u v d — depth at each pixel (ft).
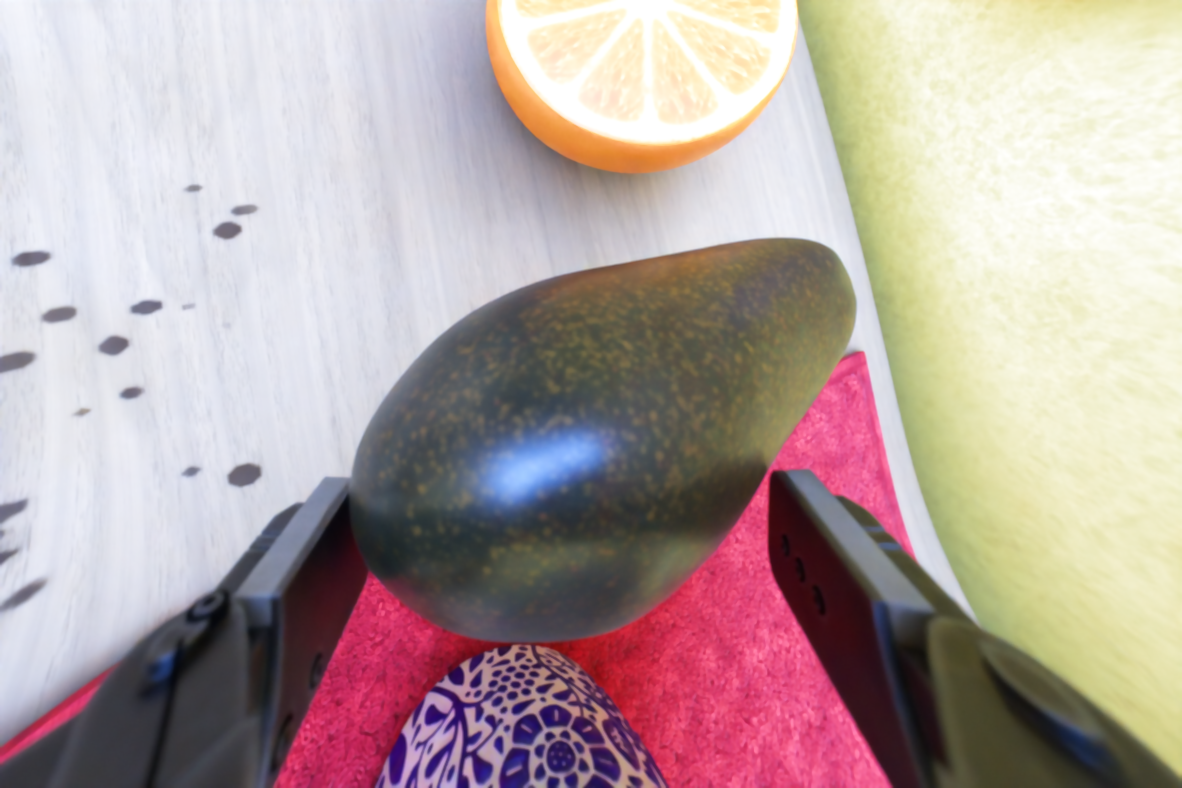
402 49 0.719
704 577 0.728
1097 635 0.878
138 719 0.219
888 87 0.967
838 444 0.863
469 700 0.540
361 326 0.637
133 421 0.534
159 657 0.229
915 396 0.985
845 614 0.274
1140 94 0.726
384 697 0.562
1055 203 0.786
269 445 0.577
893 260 0.997
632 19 0.597
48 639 0.499
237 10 0.647
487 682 0.553
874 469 0.884
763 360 0.344
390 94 0.701
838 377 0.888
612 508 0.274
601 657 0.654
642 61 0.589
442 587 0.284
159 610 0.520
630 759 0.487
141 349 0.548
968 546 0.954
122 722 0.220
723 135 0.588
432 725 0.537
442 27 0.747
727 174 0.894
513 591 0.277
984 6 0.824
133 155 0.577
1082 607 0.877
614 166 0.627
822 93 1.081
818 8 1.063
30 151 0.542
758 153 0.930
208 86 0.620
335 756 0.543
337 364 0.619
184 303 0.572
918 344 0.971
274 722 0.262
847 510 0.333
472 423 0.290
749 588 0.752
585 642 0.650
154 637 0.244
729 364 0.328
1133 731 0.895
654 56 0.590
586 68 0.584
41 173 0.542
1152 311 0.747
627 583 0.285
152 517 0.526
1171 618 0.826
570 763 0.468
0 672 0.492
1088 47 0.748
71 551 0.506
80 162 0.556
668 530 0.288
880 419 0.931
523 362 0.306
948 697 0.217
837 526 0.297
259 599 0.261
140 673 0.232
